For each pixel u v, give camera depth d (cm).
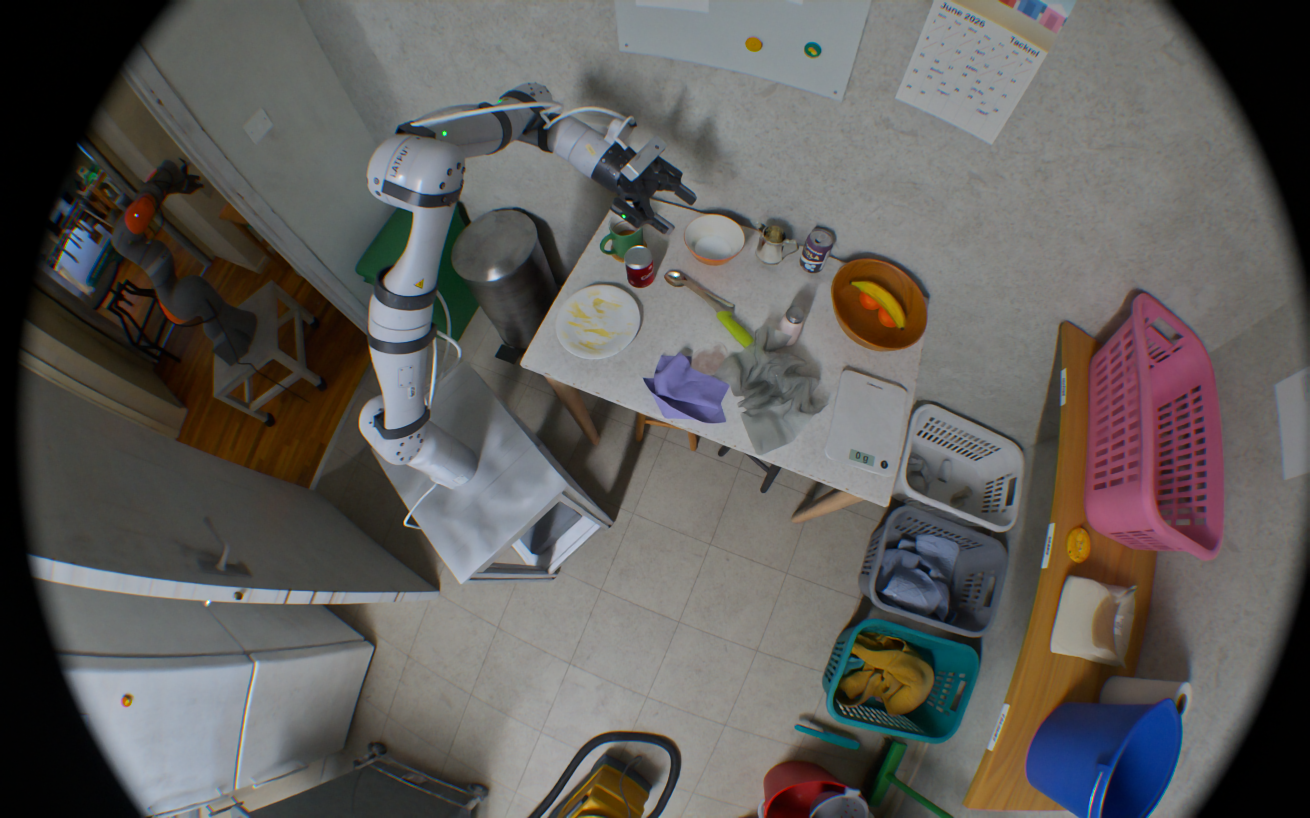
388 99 110.7
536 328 175.5
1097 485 78.3
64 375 91.9
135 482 58.9
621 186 69.6
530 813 134.9
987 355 122.4
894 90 66.9
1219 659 40.5
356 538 153.3
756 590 161.7
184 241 192.0
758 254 111.3
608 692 151.1
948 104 63.5
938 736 121.3
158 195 91.7
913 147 76.5
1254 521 42.7
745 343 105.4
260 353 147.0
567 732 146.1
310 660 112.0
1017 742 63.2
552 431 180.6
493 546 92.3
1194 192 42.3
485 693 150.1
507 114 57.3
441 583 162.7
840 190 96.2
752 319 109.7
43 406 36.4
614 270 114.4
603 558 165.9
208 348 199.9
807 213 107.6
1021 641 116.0
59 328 93.5
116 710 36.9
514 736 145.1
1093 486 74.6
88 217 267.3
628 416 182.0
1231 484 52.6
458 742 143.4
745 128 90.7
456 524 93.7
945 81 59.6
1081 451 81.1
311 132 105.6
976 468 172.4
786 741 144.0
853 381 102.8
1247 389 50.9
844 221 104.5
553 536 145.8
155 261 93.8
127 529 46.0
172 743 52.2
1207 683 41.0
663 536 168.2
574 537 153.7
